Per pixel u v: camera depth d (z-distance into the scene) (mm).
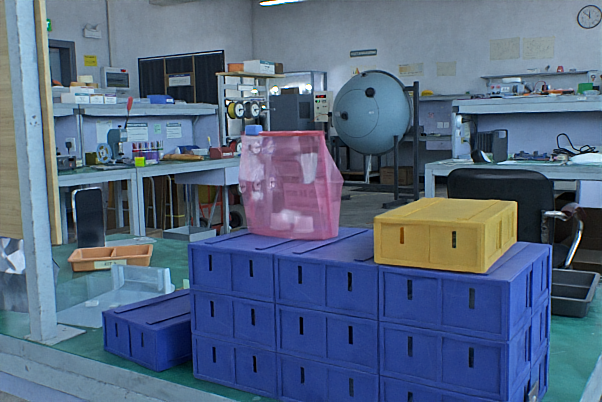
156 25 9385
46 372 824
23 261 951
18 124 796
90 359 769
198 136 5208
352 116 7331
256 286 641
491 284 506
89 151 4351
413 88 7341
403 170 9517
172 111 4649
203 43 10271
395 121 7318
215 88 8327
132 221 3747
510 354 509
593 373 693
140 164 3863
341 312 587
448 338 532
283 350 629
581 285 1021
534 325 593
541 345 614
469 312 521
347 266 577
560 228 3716
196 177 4575
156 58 9415
